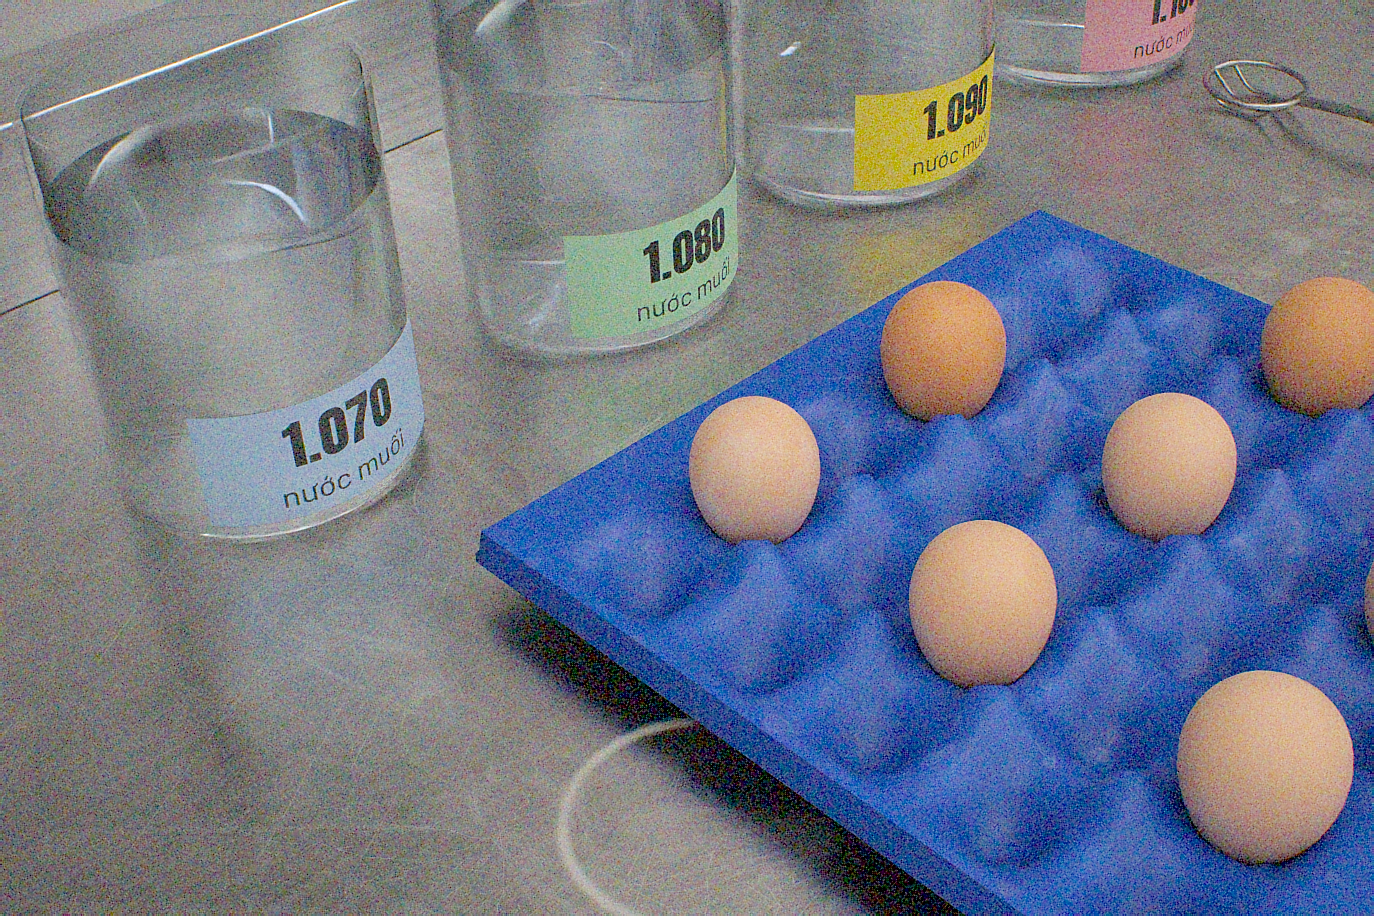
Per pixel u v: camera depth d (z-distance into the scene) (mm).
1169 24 896
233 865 525
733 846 524
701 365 724
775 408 591
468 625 604
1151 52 899
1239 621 563
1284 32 955
